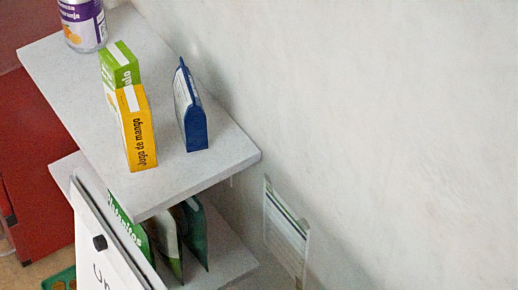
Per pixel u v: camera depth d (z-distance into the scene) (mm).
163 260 1357
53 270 1770
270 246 1339
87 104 1259
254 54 1085
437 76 772
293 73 1015
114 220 932
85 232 986
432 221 890
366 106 904
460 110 764
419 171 869
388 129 886
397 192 927
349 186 1019
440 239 891
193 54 1264
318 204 1117
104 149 1204
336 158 1016
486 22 681
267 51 1049
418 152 855
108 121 1238
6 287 1743
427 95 799
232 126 1231
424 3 741
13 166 1551
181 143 1211
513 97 693
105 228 918
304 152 1085
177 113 1208
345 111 948
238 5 1062
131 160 1156
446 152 812
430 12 739
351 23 858
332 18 885
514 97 691
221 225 1465
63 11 1261
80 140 1215
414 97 819
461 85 747
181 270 1355
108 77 1173
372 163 947
